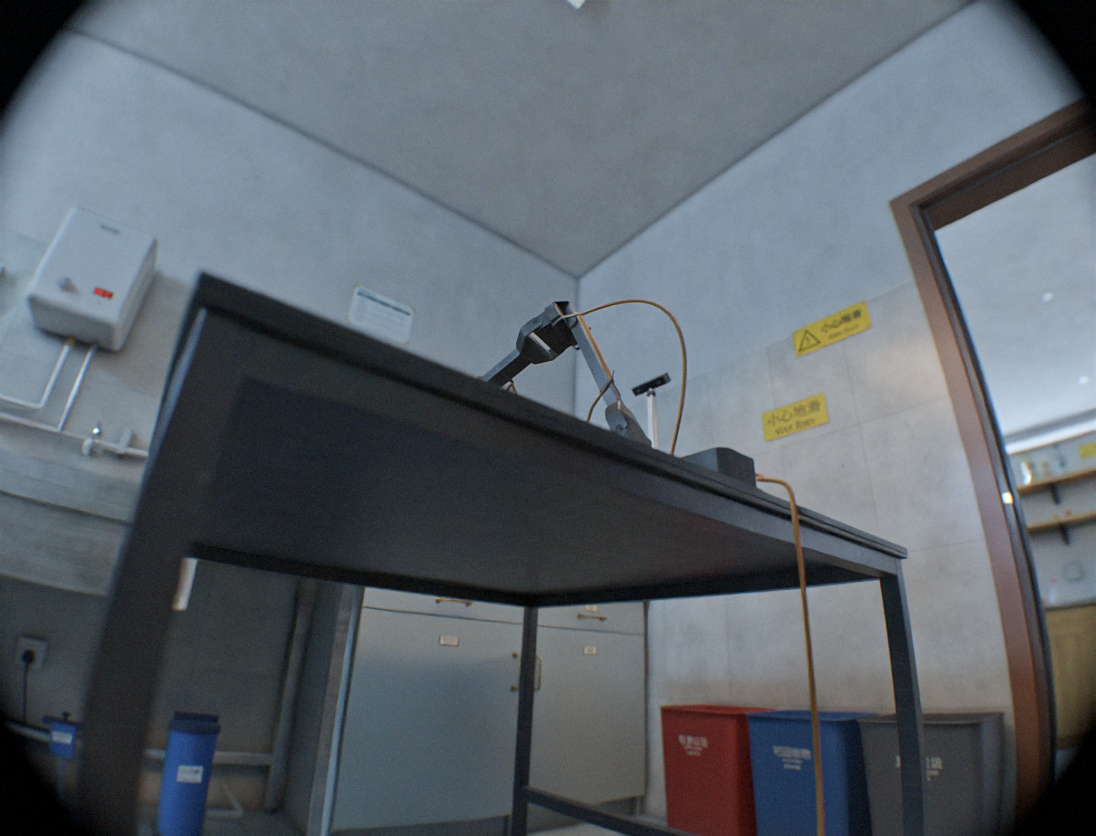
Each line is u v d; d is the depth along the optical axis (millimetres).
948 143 1766
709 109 2389
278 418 480
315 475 632
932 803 1072
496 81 2320
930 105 1855
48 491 1164
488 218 3096
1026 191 3634
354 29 2100
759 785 1418
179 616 1699
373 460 572
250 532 992
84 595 1335
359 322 2471
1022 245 4149
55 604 1482
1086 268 4267
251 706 1744
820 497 1828
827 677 1620
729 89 2288
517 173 2793
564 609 2020
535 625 1676
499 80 2315
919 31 1929
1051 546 3211
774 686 1748
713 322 2475
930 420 1602
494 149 2661
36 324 1626
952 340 1597
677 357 2597
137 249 1737
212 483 694
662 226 2996
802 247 2188
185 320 337
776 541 685
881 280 1863
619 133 2542
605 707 1992
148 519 272
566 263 3418
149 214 2015
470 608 1789
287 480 658
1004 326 5209
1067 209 3708
